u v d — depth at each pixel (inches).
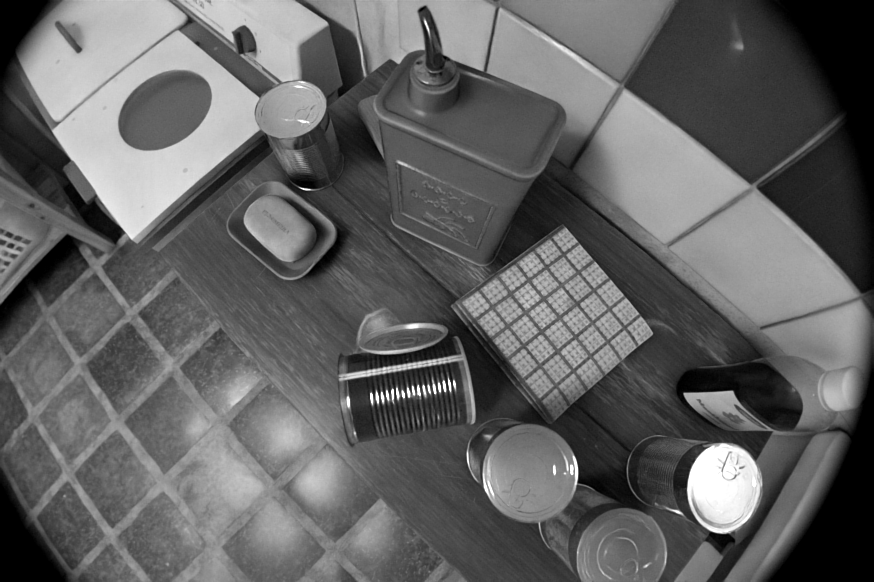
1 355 50.04
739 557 16.39
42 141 52.74
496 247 16.65
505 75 18.13
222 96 24.65
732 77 10.89
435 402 13.82
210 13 25.10
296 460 46.74
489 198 12.89
